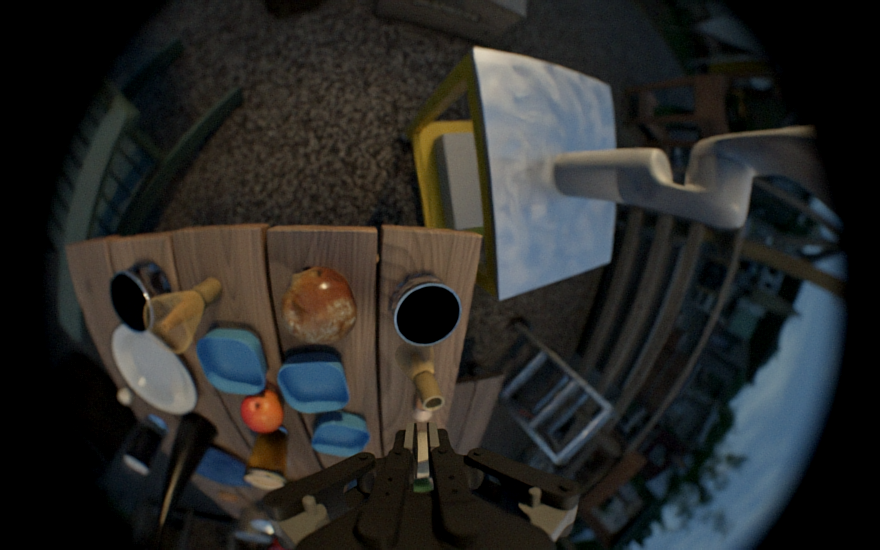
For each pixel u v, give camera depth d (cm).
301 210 84.4
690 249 92.2
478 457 9.8
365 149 84.1
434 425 14.0
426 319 29.1
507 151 34.9
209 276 22.1
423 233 30.6
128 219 34.8
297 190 80.8
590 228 48.0
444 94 40.2
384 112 80.1
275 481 25.4
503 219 39.6
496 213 38.7
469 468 9.6
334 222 91.3
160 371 21.7
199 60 38.3
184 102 44.0
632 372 138.9
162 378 22.1
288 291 23.9
